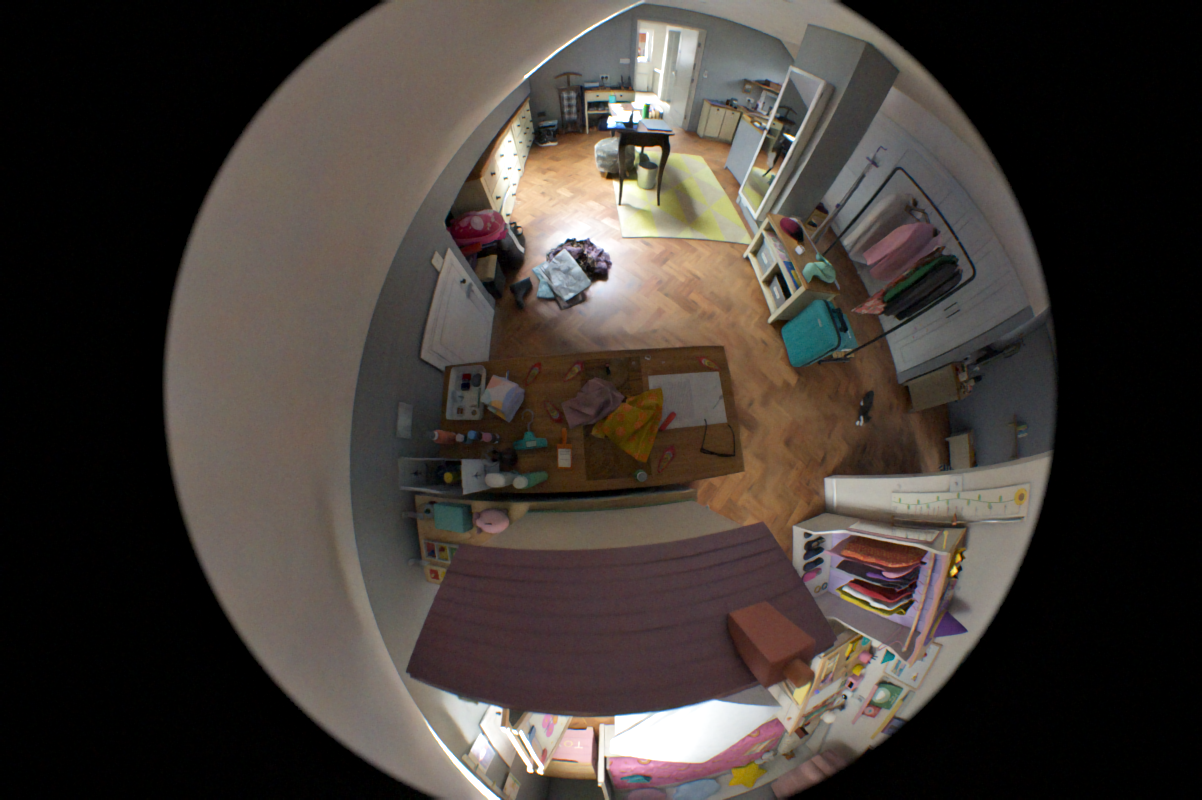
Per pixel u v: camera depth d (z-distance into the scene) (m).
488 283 1.704
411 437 0.895
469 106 0.223
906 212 0.676
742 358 1.798
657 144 1.600
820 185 1.324
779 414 1.685
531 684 0.165
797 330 1.606
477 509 0.794
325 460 0.166
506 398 0.825
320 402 0.139
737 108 2.182
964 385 0.888
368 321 0.559
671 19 0.920
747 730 0.355
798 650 0.124
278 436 0.051
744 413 1.687
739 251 2.101
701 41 1.243
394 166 0.112
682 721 0.436
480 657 0.189
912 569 0.452
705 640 0.218
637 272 1.988
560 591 0.313
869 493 1.075
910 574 0.454
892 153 0.864
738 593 0.277
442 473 0.772
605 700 0.151
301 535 0.062
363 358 0.641
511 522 0.787
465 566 0.339
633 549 0.391
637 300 1.913
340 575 0.139
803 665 0.106
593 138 2.755
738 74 1.683
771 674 0.117
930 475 0.624
